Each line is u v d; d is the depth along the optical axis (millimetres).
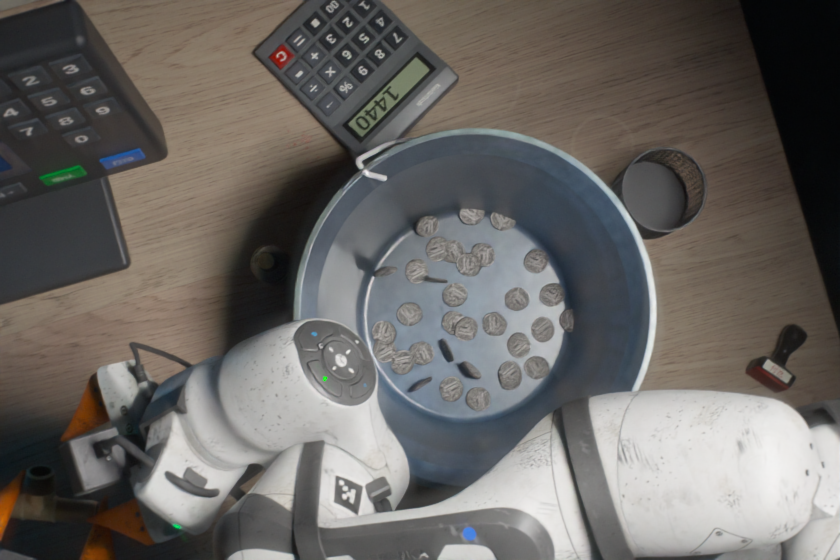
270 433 1038
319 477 1012
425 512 950
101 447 1094
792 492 875
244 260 1504
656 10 1517
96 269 1486
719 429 888
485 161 1327
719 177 1507
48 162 1335
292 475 1027
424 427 1426
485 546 925
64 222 1489
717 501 879
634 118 1511
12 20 1128
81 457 1099
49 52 1123
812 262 1501
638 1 1517
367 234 1401
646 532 909
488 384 1490
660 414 913
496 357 1491
